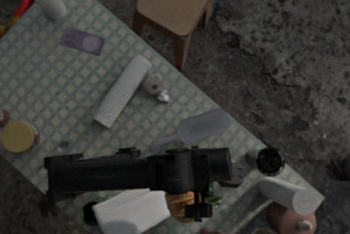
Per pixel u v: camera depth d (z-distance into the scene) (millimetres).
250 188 983
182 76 999
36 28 985
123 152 830
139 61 925
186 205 640
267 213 970
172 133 983
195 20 1316
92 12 999
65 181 525
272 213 932
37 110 966
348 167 1692
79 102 975
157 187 475
